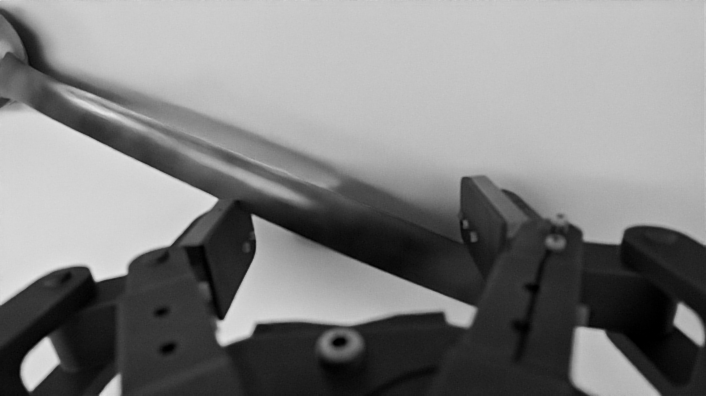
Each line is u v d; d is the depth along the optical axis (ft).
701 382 0.196
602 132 0.426
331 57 0.458
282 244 0.463
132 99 0.483
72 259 0.491
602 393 0.425
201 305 0.190
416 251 0.395
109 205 0.486
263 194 0.388
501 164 0.438
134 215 0.482
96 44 0.489
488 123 0.439
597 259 0.256
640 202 0.422
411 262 0.394
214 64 0.472
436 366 0.167
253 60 0.467
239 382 0.168
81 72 0.491
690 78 0.417
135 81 0.483
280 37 0.464
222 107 0.471
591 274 0.247
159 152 0.397
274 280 0.464
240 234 0.383
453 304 0.442
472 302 0.405
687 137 0.417
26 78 0.438
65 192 0.492
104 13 0.488
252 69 0.467
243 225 0.394
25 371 0.498
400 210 0.449
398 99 0.450
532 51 0.434
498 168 0.438
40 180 0.496
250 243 0.412
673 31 0.419
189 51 0.476
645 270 0.230
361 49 0.454
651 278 0.226
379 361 0.173
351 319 0.454
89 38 0.490
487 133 0.439
